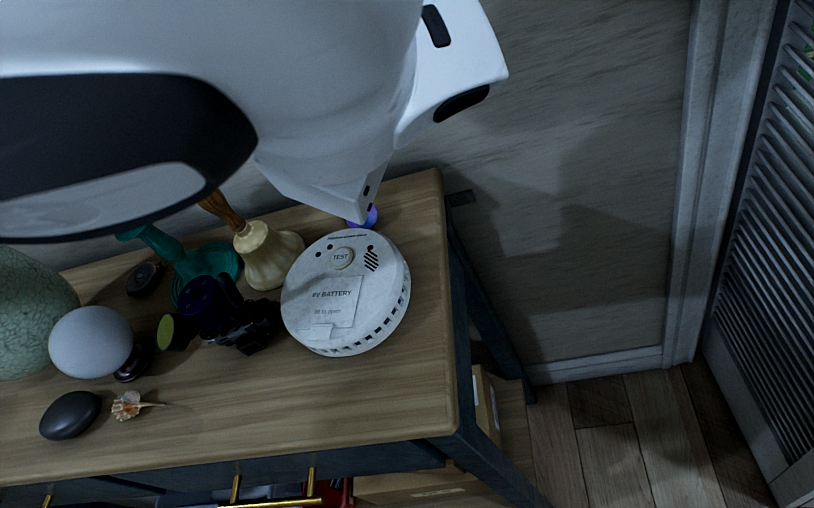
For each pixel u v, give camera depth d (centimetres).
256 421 48.8
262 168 27.2
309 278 50.9
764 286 71.6
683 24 47.0
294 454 48.7
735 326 86.8
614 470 106.3
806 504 88.5
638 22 46.8
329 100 14.9
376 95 17.6
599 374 116.1
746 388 90.0
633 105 54.7
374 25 12.6
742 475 98.0
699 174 62.4
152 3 9.8
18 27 9.8
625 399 113.0
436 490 91.7
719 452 101.4
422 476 89.7
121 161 12.0
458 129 57.1
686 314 93.1
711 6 43.9
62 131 11.2
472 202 67.2
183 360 56.6
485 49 23.2
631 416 110.7
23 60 10.4
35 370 56.9
